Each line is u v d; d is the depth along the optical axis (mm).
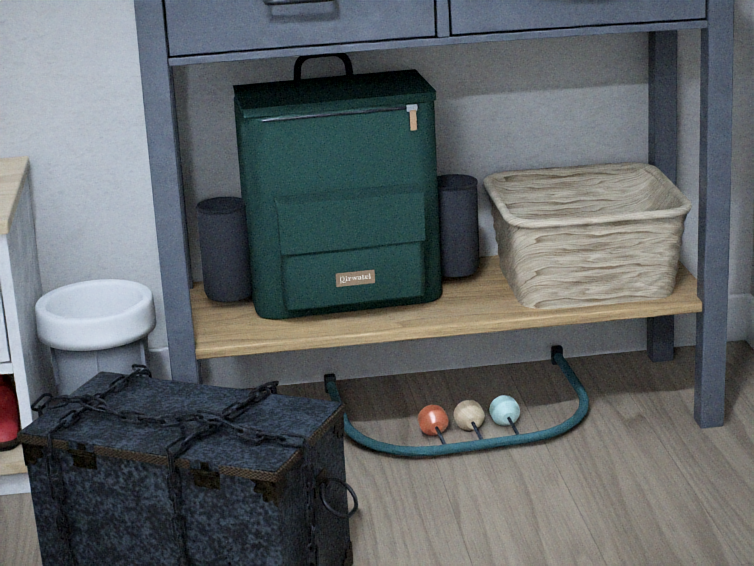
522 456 2462
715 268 2423
